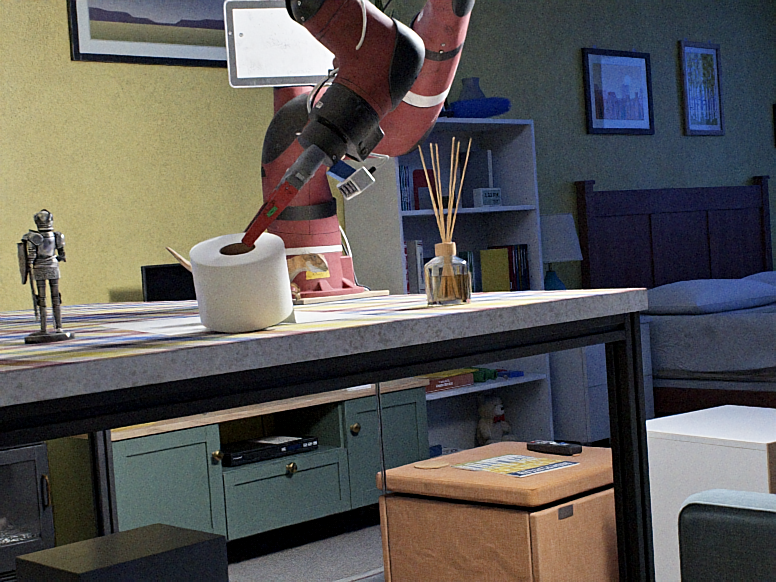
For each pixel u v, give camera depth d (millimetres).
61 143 4169
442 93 2295
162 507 3895
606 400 5398
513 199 5383
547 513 3096
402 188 4958
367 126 1718
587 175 6031
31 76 4101
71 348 1564
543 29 5836
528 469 3245
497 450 3594
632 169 6273
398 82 1720
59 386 1323
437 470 3372
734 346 5440
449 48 2179
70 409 1343
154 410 1415
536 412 5379
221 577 2428
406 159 5189
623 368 2042
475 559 3215
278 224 2402
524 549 3101
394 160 4756
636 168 6296
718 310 5727
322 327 1636
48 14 4145
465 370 5100
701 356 5555
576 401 5360
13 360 1428
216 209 4583
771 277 6268
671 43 6523
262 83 2404
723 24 6858
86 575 2226
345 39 1709
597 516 3237
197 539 2421
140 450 3837
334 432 4423
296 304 2327
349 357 1620
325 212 2408
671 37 6524
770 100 7168
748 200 6874
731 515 1895
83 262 4216
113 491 3205
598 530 3239
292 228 2392
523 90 5732
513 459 3409
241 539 4606
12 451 3659
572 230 5485
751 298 5842
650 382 5614
